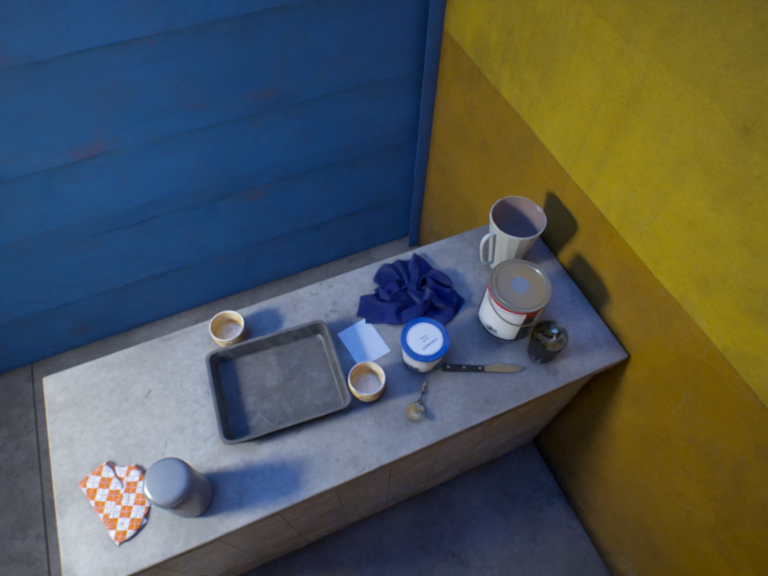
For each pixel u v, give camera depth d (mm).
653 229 1054
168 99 1435
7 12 1107
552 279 1377
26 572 1741
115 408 1171
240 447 1129
